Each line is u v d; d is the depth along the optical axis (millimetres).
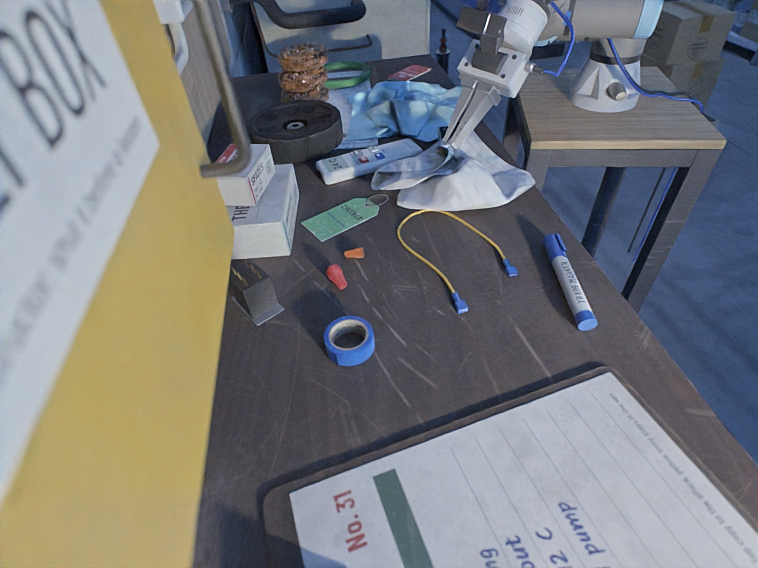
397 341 437
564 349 418
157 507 161
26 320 110
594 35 637
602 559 290
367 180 662
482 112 602
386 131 757
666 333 1501
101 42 171
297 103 784
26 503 102
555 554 293
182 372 202
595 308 452
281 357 433
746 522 301
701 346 1454
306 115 766
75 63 150
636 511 309
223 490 343
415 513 317
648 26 600
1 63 114
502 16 519
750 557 285
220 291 282
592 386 382
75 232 136
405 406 385
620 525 303
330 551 303
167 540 165
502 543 300
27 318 110
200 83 685
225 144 781
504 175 636
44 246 120
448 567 292
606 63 820
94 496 126
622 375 393
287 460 357
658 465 330
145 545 149
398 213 595
